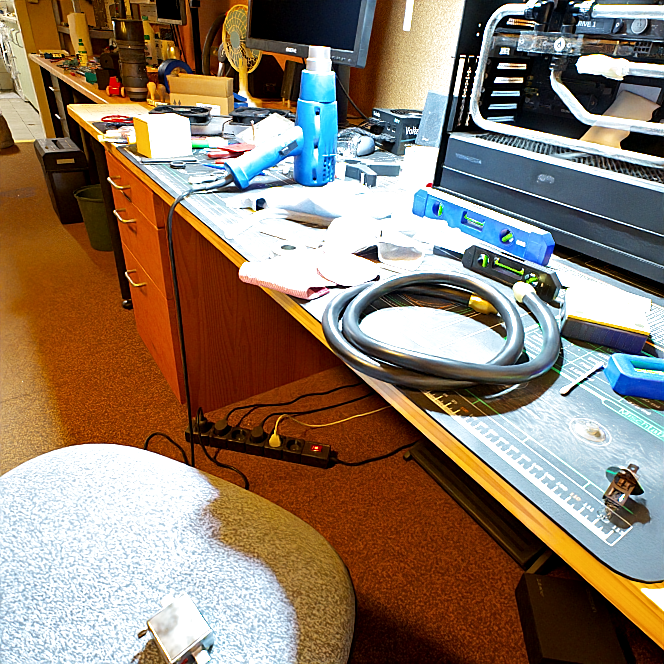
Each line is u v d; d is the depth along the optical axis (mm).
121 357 1640
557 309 550
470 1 696
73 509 600
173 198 825
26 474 638
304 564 560
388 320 505
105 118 1284
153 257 1188
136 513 600
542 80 815
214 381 1395
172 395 1493
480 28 730
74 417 1386
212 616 503
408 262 632
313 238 687
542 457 352
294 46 1224
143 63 1612
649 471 347
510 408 397
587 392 422
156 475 658
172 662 441
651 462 355
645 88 693
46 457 671
